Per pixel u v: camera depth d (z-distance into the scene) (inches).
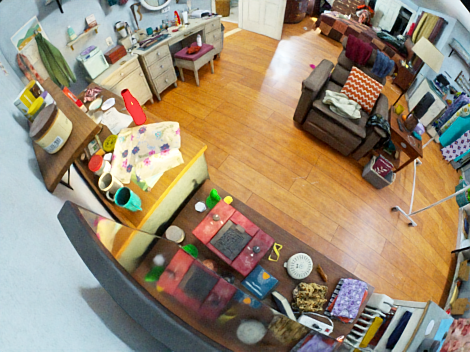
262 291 31.18
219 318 6.92
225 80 86.83
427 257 50.09
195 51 67.22
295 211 61.89
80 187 23.37
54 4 16.07
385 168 59.45
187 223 36.62
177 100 81.97
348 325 27.00
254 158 69.43
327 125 59.51
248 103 80.06
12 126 10.44
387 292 47.72
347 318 26.65
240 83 85.72
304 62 95.90
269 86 84.92
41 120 10.76
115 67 51.86
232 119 76.48
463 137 25.14
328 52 105.03
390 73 42.54
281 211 62.01
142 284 5.39
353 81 52.19
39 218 8.15
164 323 4.41
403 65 77.41
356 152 61.30
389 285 48.73
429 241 52.91
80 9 27.55
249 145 71.54
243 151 70.57
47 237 7.69
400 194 62.88
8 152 7.75
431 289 42.87
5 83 11.18
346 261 54.51
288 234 35.50
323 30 114.85
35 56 25.50
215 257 34.16
